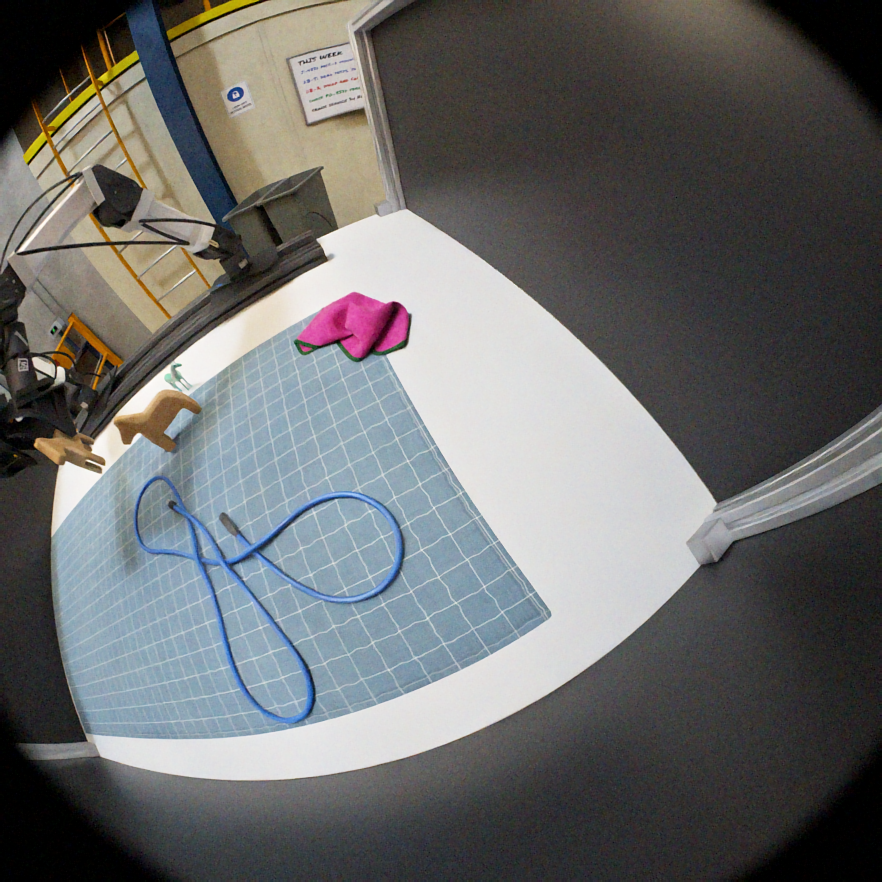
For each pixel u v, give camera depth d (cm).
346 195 196.5
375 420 38.7
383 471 35.4
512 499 32.7
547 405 37.5
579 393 37.9
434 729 21.8
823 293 9.0
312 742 20.6
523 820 7.1
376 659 25.8
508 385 39.4
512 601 27.7
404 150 50.2
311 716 22.3
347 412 39.7
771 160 6.8
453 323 45.5
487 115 26.8
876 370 6.3
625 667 19.1
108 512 35.7
